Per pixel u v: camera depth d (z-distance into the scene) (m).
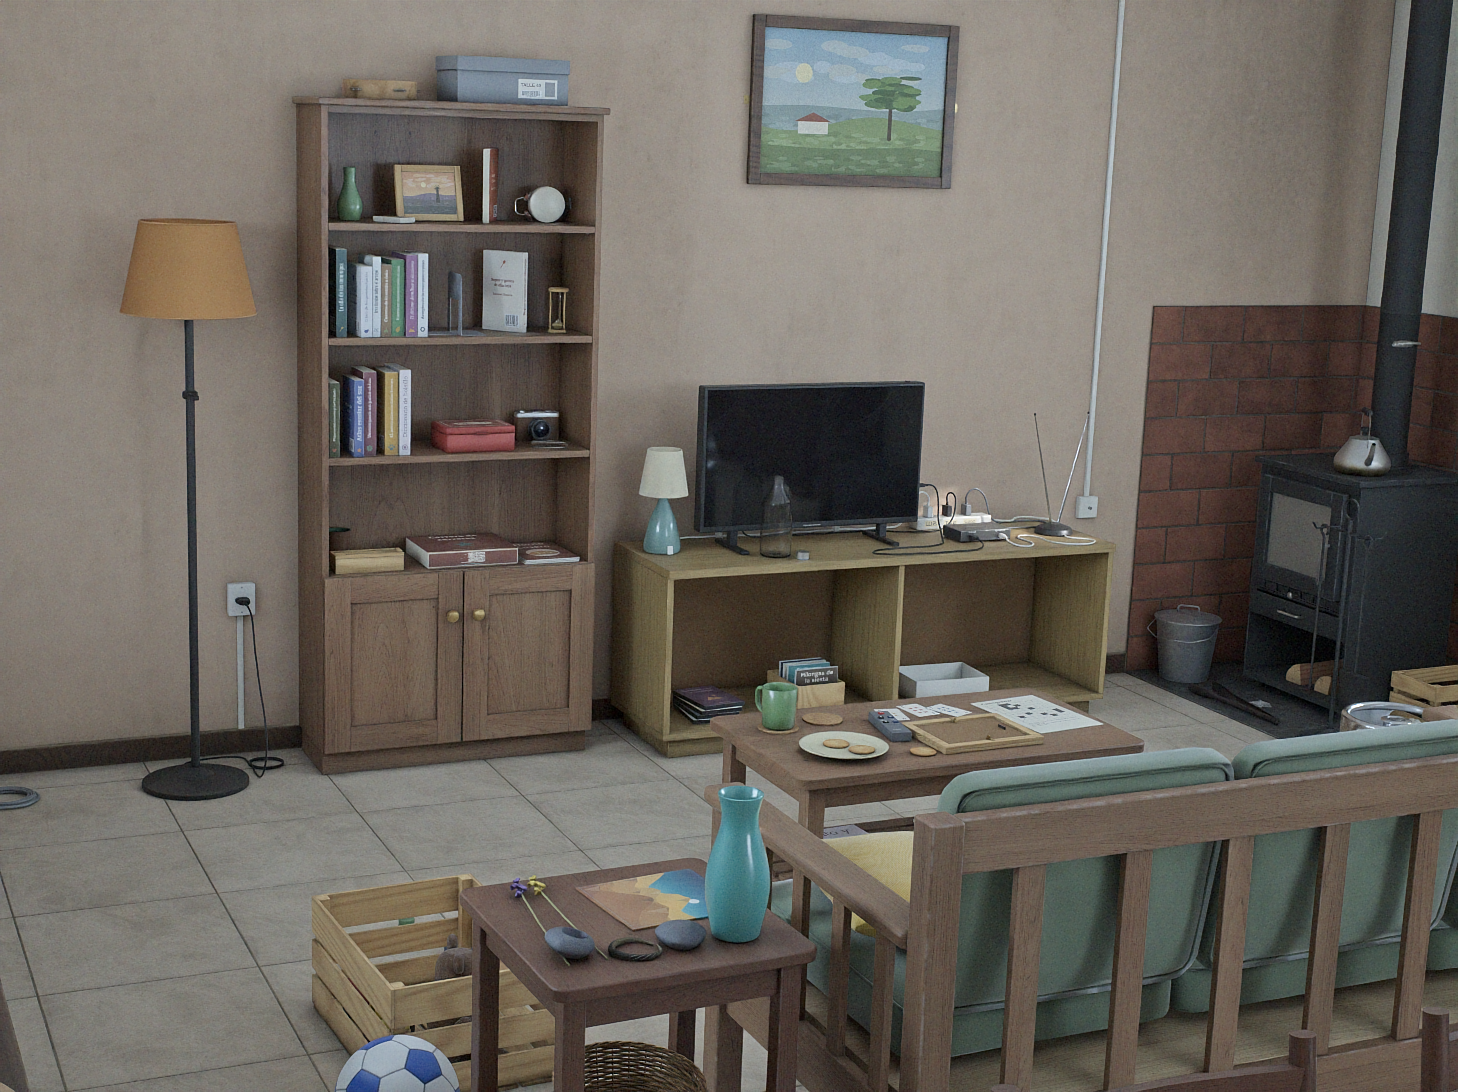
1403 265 6.570
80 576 5.589
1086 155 6.639
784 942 3.215
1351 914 3.549
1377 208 7.155
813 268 6.316
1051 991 3.348
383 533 5.887
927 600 6.667
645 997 3.108
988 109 6.458
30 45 5.275
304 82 5.577
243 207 5.575
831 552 6.137
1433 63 6.441
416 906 4.294
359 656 5.642
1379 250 7.156
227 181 5.544
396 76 5.676
